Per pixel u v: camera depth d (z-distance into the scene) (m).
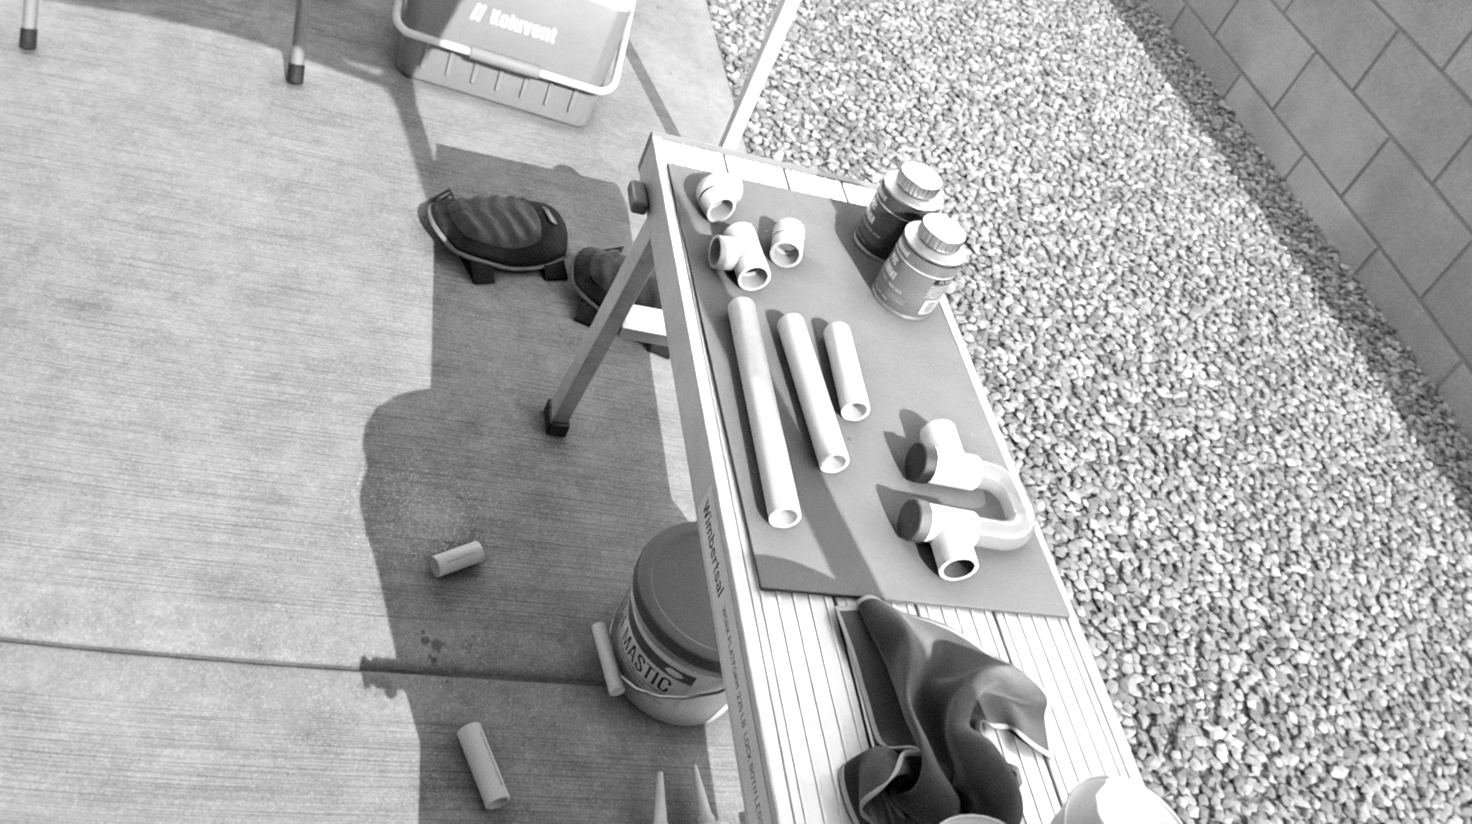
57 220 1.643
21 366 1.460
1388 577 2.206
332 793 1.242
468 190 2.013
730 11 2.834
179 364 1.550
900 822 0.845
